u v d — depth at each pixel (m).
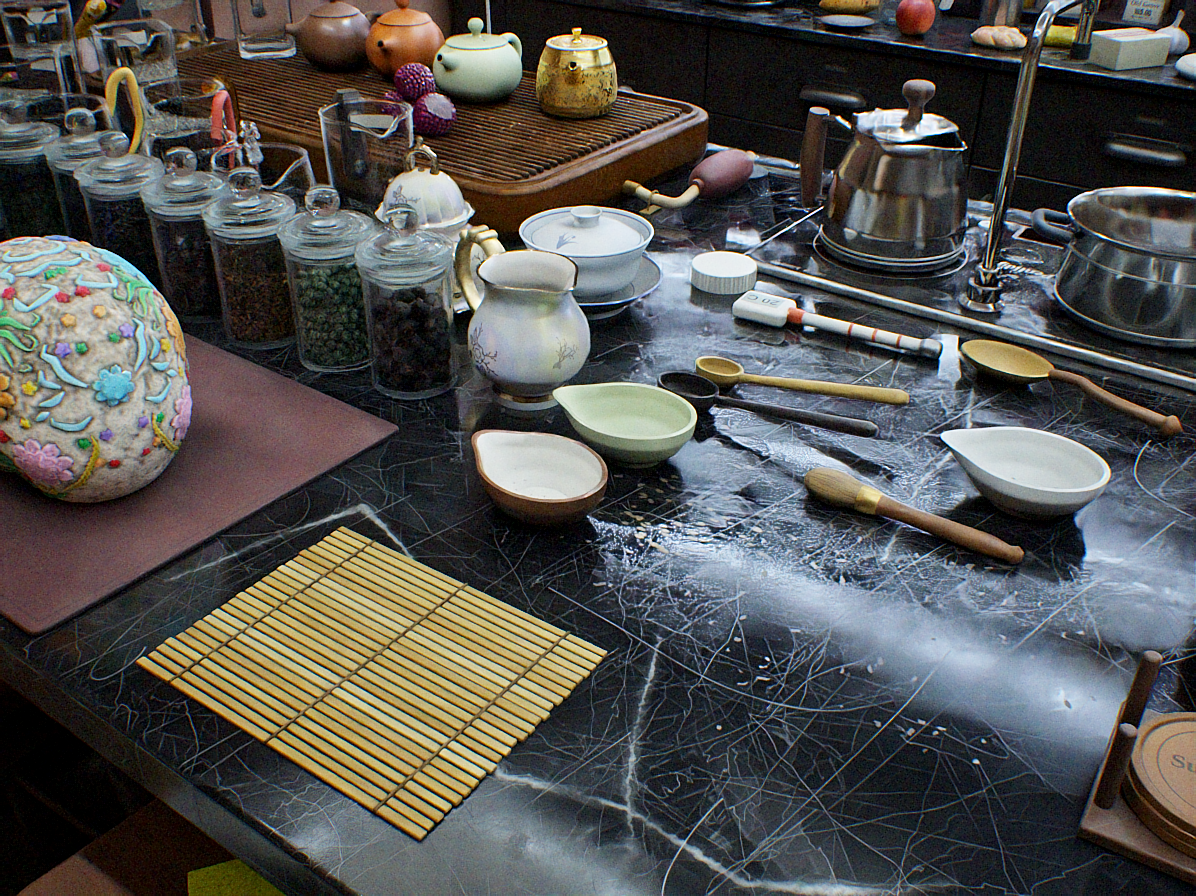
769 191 1.242
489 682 0.592
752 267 1.020
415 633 0.624
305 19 1.420
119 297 0.685
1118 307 0.901
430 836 0.512
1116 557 0.691
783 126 2.354
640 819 0.521
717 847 0.508
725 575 0.673
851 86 2.221
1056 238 0.929
